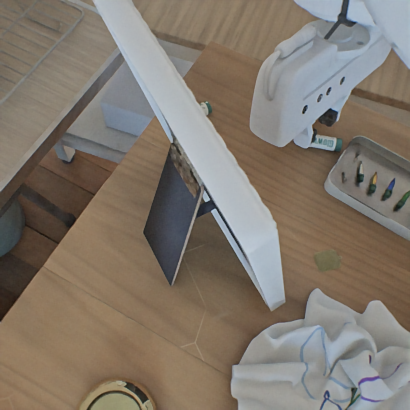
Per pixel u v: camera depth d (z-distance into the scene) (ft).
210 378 1.312
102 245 1.482
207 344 1.353
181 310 1.396
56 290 1.412
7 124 1.601
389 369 1.229
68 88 1.679
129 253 1.472
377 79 2.312
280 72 1.198
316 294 1.381
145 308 1.395
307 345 1.280
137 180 1.591
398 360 1.278
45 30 1.804
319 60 1.236
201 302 1.408
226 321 1.385
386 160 1.645
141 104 3.642
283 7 2.522
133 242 1.489
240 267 1.462
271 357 1.277
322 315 1.299
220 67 1.830
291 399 1.208
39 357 1.324
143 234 1.502
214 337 1.363
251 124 1.339
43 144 1.580
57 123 1.606
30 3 1.867
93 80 1.696
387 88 2.287
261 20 2.473
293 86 1.198
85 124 3.941
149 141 1.664
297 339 1.262
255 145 1.669
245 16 2.483
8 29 1.725
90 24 1.825
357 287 1.443
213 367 1.327
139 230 1.508
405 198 1.555
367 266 1.475
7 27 1.805
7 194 1.524
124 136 3.898
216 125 1.704
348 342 1.177
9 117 1.615
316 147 1.650
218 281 1.439
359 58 1.439
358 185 1.596
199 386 1.301
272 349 1.255
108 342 1.348
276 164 1.636
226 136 1.683
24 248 3.945
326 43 1.271
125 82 3.737
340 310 1.397
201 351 1.344
